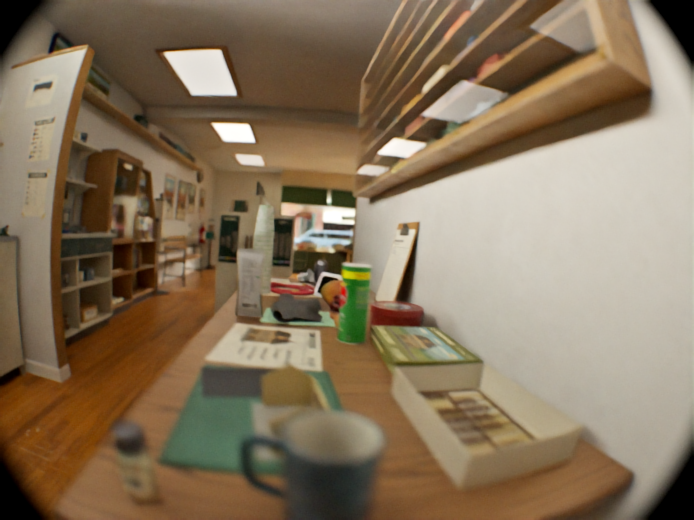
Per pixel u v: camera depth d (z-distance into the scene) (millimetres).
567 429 335
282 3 2002
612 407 331
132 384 1853
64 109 1485
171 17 2025
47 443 997
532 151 561
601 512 281
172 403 417
